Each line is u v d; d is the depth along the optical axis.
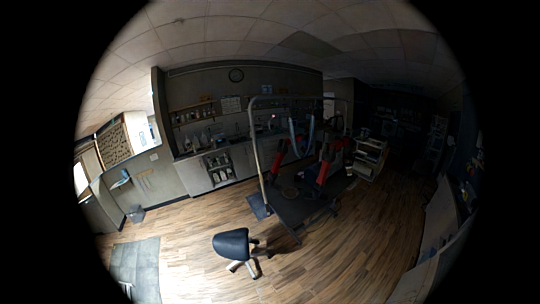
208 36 0.812
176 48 0.737
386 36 0.559
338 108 4.320
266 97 0.607
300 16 0.681
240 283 0.737
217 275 0.777
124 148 1.692
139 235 0.824
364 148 3.696
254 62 2.048
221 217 1.597
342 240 1.130
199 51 1.098
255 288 0.700
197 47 0.966
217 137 2.095
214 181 2.324
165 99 1.400
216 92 1.962
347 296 0.485
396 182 1.841
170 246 0.938
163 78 1.188
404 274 0.333
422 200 1.150
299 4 0.470
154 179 1.437
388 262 0.635
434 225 0.442
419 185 1.508
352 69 2.426
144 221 1.141
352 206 1.598
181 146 1.773
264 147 2.397
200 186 1.917
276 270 0.903
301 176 1.156
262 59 2.080
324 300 0.517
